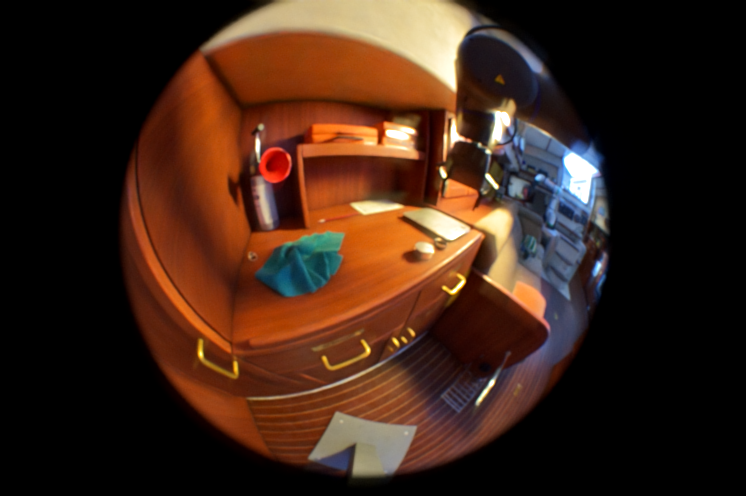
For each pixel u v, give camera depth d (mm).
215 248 174
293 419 233
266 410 223
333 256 307
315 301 222
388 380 536
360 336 238
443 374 506
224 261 198
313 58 151
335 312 206
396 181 764
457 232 406
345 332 201
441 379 479
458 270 390
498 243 438
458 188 644
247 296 205
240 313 169
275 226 449
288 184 508
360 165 625
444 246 351
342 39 96
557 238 804
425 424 218
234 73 88
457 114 193
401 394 442
